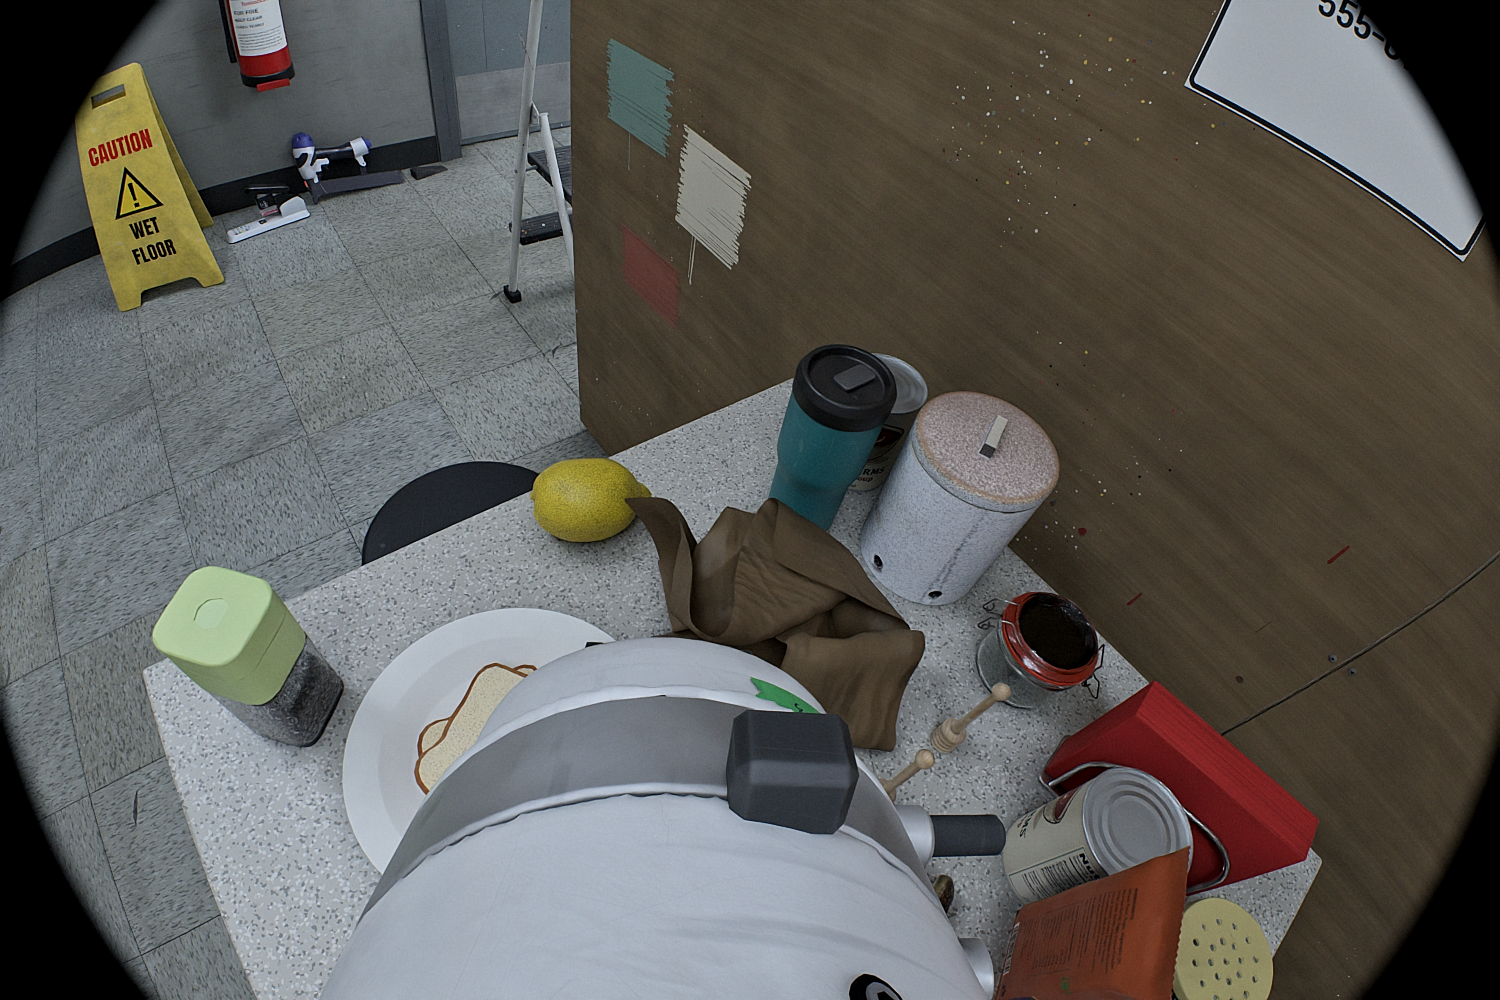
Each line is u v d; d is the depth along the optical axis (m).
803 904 0.055
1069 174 0.504
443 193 2.203
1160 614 0.599
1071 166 0.500
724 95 0.772
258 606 0.366
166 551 1.270
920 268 0.659
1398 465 0.399
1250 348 0.452
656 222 1.003
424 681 0.485
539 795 0.068
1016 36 0.487
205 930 0.902
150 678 0.454
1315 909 0.563
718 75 0.765
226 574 0.374
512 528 0.591
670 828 0.061
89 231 1.708
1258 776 0.418
